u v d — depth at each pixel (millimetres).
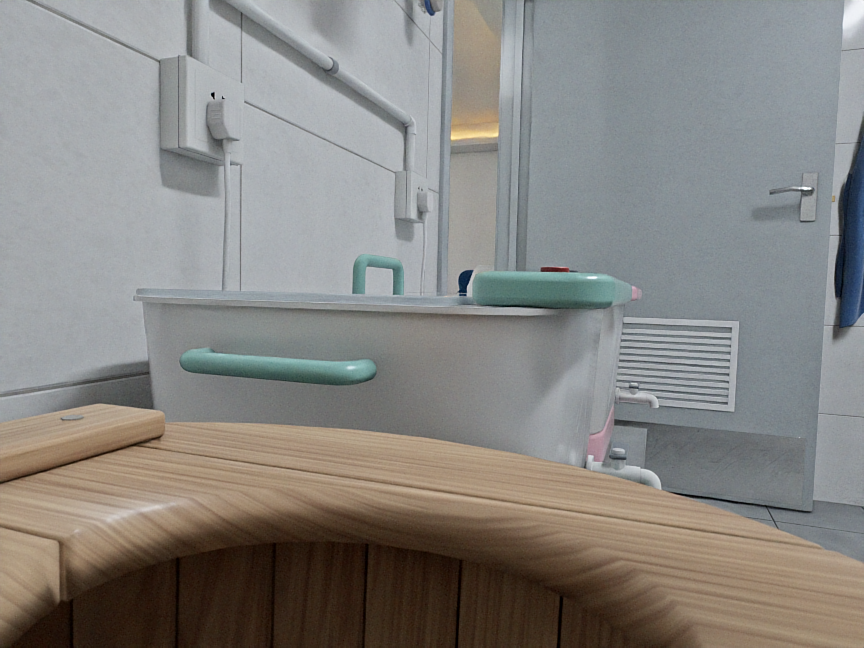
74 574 161
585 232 2146
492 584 229
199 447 245
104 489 193
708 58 1968
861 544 1688
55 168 482
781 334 1923
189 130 571
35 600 148
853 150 1962
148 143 568
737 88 1939
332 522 200
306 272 835
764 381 1948
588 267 2148
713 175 1978
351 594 260
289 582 267
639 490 204
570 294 352
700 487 2036
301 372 347
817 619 125
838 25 1826
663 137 2032
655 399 1072
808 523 1836
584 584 161
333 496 199
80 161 503
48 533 159
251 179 714
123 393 554
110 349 539
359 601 258
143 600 268
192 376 429
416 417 369
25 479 201
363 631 270
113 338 541
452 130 5722
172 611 268
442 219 1323
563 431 419
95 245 520
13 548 149
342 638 262
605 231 2119
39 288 474
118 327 546
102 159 522
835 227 1990
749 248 1947
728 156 1958
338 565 262
